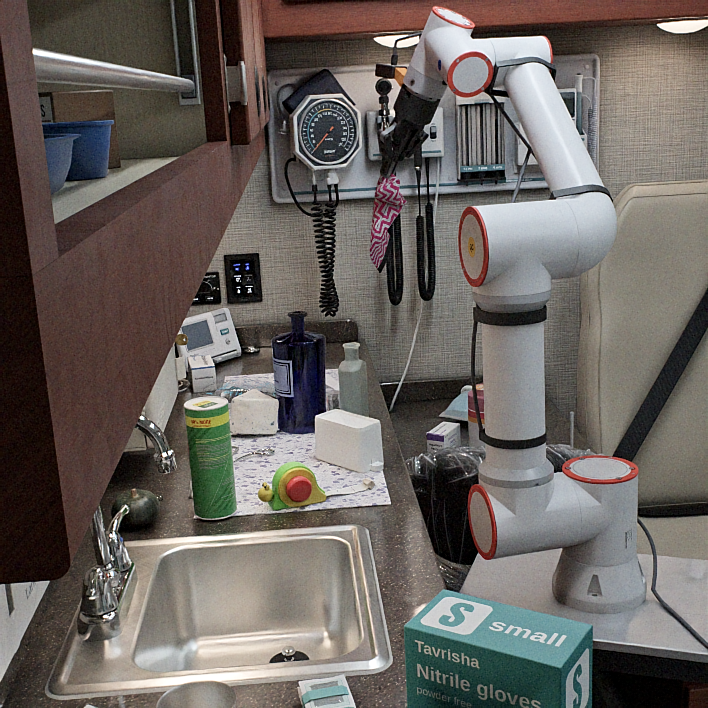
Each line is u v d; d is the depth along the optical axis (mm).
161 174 532
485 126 2469
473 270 1450
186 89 867
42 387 229
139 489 1539
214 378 2222
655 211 2446
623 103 2529
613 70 2507
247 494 1624
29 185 225
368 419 1727
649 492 2510
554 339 2669
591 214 1438
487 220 1400
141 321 371
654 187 2459
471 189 2527
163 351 424
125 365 331
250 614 1464
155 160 903
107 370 300
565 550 1591
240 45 992
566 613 1559
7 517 236
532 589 1639
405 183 2521
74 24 918
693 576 1653
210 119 947
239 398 1875
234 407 1877
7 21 216
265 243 2554
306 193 2509
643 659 1466
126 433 325
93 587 1149
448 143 2504
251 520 1528
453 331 2645
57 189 563
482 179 2491
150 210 413
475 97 2444
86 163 690
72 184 662
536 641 706
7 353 227
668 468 2500
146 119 943
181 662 1403
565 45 2484
